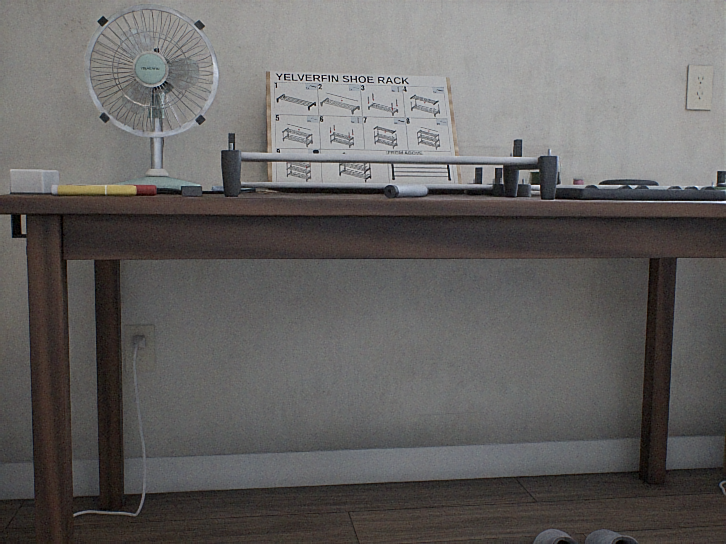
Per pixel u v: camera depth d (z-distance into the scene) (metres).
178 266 1.942
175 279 1.944
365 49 1.955
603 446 2.148
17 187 1.291
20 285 1.891
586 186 1.391
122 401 1.896
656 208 1.342
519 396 2.109
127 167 1.900
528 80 2.025
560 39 2.026
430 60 1.982
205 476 1.993
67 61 1.855
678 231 1.407
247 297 1.975
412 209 1.280
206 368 1.978
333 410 2.037
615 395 2.150
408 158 1.350
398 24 1.961
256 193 1.656
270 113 1.831
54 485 1.275
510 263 2.068
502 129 2.028
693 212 1.353
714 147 2.119
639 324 2.139
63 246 1.254
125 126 1.680
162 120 1.726
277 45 1.923
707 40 2.085
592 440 2.144
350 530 1.781
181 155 1.916
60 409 1.264
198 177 1.927
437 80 1.929
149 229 1.270
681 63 2.081
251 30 1.910
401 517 1.854
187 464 1.983
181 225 1.277
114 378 1.843
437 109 1.898
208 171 1.929
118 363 1.842
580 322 2.114
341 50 1.947
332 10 1.934
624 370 2.147
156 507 1.893
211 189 1.778
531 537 1.757
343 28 1.942
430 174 1.829
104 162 1.891
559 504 1.940
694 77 2.084
